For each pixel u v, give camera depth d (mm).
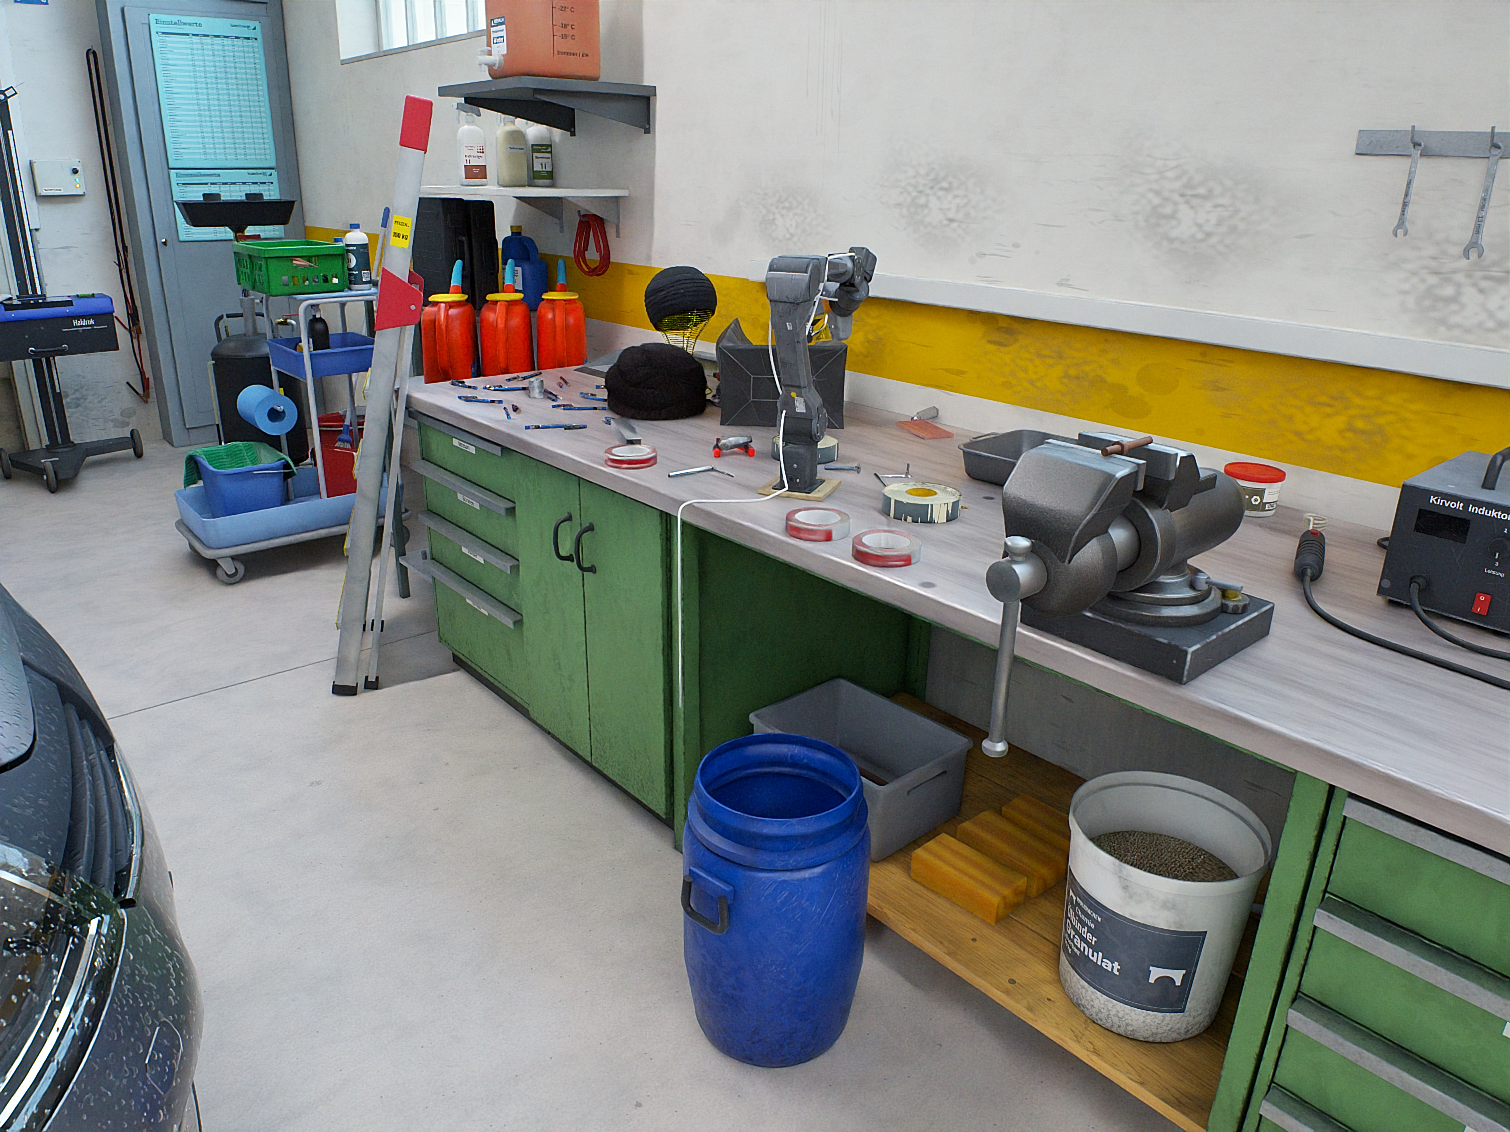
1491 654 1362
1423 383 1784
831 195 2746
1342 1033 1211
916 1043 1847
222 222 4349
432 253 3775
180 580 3843
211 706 2947
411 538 4334
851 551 1710
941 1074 1781
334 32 4948
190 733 2802
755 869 1622
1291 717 1202
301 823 2430
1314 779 1202
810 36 2678
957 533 1808
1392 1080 1166
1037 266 2324
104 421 5633
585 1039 1840
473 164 3606
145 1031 848
